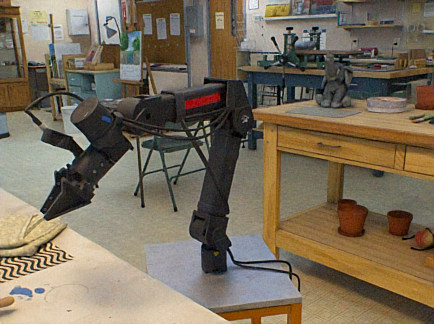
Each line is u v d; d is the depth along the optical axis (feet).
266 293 3.443
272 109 7.907
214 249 3.711
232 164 3.600
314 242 7.736
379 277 6.895
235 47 28.265
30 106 2.731
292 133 7.474
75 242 3.936
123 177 14.513
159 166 15.660
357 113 7.336
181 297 3.075
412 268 6.816
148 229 10.559
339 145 6.887
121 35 20.453
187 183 13.794
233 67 29.042
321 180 13.818
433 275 6.609
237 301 3.347
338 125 6.620
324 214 8.913
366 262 7.028
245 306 3.331
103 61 25.456
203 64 30.954
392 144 6.280
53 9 29.621
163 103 3.055
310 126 6.975
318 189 13.027
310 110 7.665
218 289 3.511
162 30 22.527
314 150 7.236
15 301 3.068
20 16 28.434
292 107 8.078
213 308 3.286
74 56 22.819
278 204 8.137
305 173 14.541
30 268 3.499
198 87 3.323
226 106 3.366
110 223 10.944
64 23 30.262
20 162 16.531
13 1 27.998
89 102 2.809
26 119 25.366
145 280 3.299
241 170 15.004
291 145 7.545
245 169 15.106
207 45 30.204
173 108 3.117
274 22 25.989
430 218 10.853
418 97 7.593
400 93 19.407
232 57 28.911
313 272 8.511
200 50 30.858
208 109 3.325
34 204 12.304
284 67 15.124
